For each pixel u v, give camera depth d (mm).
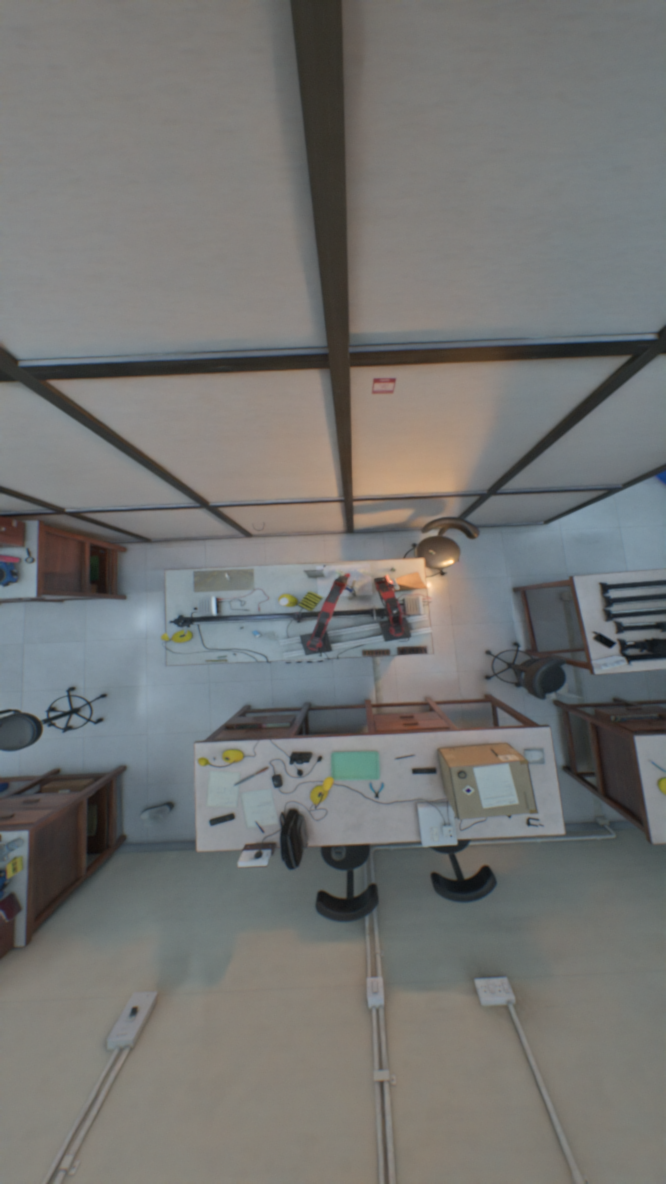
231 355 936
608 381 1124
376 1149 1154
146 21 416
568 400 1236
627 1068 1325
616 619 2124
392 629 1910
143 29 421
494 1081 1305
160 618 3007
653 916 1953
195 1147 1176
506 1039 1430
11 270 699
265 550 3077
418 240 677
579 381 1132
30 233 635
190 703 2921
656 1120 1190
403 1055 1393
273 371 1022
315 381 1075
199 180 569
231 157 542
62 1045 1477
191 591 2151
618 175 587
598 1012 1509
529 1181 1076
